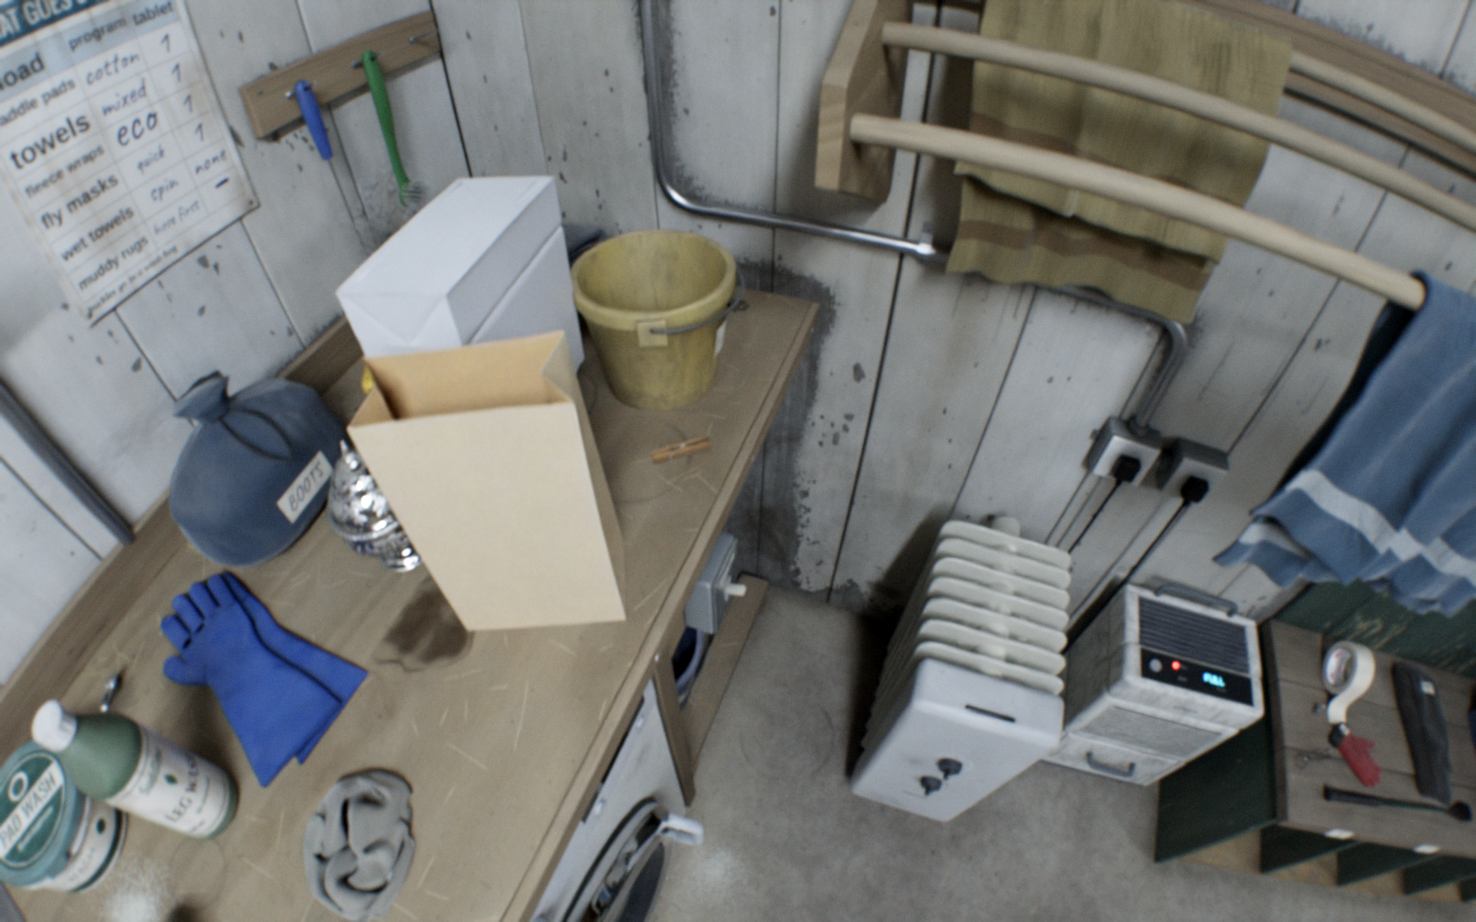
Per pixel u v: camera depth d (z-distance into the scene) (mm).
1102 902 1051
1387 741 764
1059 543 1114
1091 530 1056
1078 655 1164
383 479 433
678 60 765
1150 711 948
